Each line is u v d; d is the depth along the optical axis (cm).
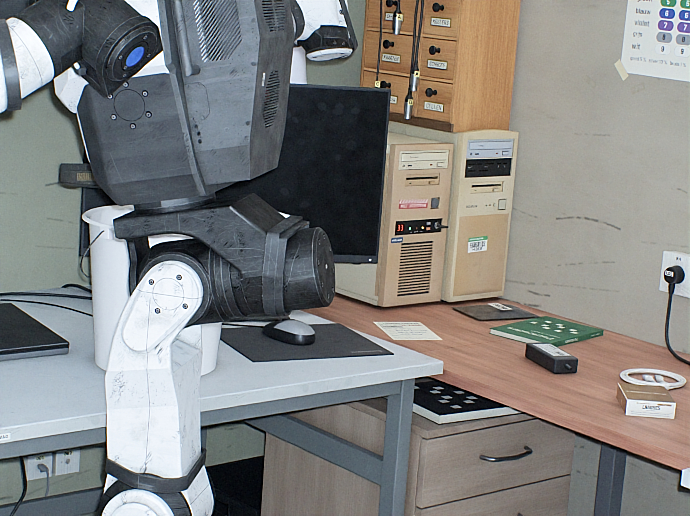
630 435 252.9
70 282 336.5
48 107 324.7
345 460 301.7
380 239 329.5
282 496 325.9
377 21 350.6
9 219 323.9
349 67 375.4
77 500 327.2
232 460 375.8
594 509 318.1
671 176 313.2
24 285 329.3
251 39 199.9
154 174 205.6
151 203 211.3
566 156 335.3
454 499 296.8
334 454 304.3
